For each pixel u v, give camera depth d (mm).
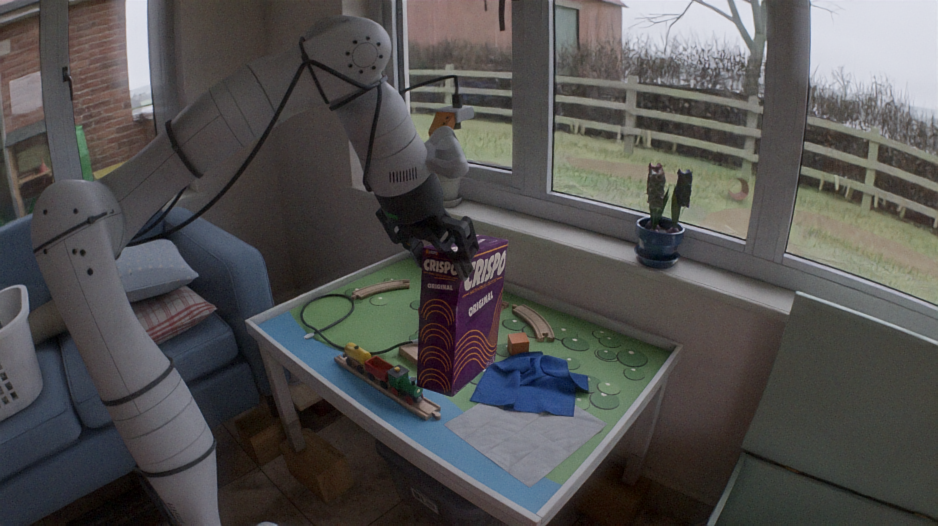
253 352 1324
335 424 1697
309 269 2192
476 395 966
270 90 387
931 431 629
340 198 1823
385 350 1089
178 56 1604
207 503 390
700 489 1182
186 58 1587
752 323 955
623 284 1156
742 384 1013
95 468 963
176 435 374
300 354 1095
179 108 1736
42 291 1232
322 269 2106
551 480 759
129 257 1062
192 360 1168
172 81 1666
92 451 953
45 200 294
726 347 1017
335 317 1247
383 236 1721
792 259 945
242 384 1319
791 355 855
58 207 299
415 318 1240
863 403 751
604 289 1198
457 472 756
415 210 552
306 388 1652
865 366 736
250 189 2028
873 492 750
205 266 1310
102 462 981
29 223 1146
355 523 1299
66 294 314
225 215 1967
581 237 1258
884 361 702
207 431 417
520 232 1299
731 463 1090
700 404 1109
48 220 296
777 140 880
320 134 1774
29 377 840
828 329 784
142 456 358
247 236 2084
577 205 1300
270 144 2036
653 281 1097
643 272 1094
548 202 1358
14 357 781
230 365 1300
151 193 397
